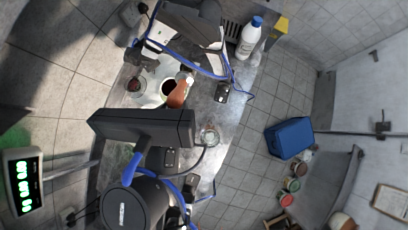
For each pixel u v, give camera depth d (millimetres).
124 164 385
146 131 84
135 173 381
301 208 927
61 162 260
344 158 723
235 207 1298
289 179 1231
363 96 626
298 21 991
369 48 562
